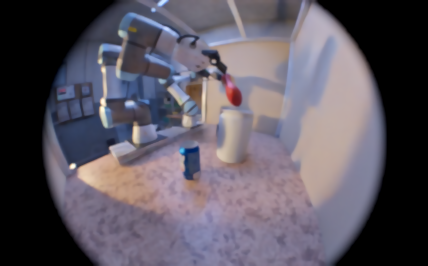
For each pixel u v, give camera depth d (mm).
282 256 91
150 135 412
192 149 235
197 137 630
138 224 133
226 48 709
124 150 324
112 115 242
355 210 52
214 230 151
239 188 257
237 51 682
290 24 706
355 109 91
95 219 99
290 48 470
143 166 308
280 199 214
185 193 230
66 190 101
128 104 304
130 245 91
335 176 134
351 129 106
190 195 226
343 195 94
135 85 2974
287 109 631
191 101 559
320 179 185
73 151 924
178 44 172
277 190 245
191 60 213
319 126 237
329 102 186
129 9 441
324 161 188
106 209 133
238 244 125
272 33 910
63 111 595
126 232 110
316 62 228
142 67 177
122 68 143
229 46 690
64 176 124
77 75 674
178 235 134
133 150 335
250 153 462
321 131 224
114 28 661
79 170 194
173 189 237
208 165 354
